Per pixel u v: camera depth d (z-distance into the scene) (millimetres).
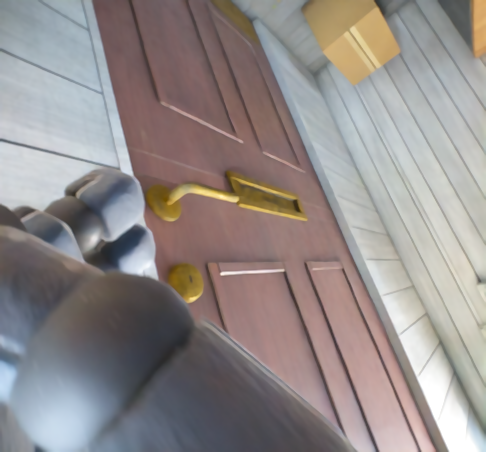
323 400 627
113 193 86
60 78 431
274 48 1452
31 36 425
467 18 1292
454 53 1519
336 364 724
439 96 1539
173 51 774
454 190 1477
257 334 560
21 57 400
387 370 919
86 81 465
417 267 1532
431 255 1505
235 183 712
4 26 402
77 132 414
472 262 1417
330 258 973
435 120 1541
